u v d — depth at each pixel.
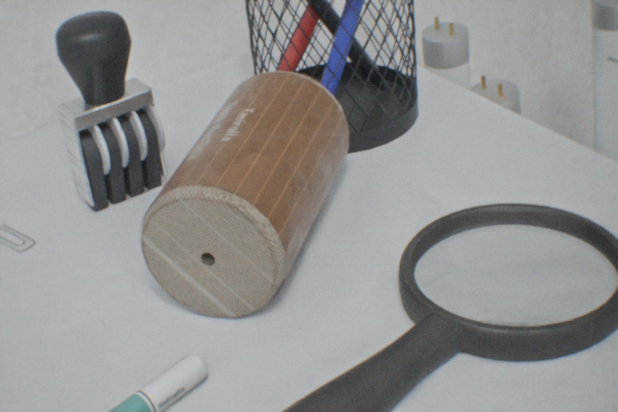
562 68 0.777
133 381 0.398
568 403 0.366
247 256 0.401
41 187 0.522
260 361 0.400
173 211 0.400
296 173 0.422
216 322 0.422
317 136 0.444
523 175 0.486
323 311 0.421
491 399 0.372
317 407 0.352
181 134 0.551
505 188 0.479
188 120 0.563
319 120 0.451
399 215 0.470
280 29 0.633
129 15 0.578
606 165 0.486
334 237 0.461
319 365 0.395
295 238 0.412
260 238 0.395
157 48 0.595
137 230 0.482
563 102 0.792
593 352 0.386
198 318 0.425
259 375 0.394
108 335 0.422
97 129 0.475
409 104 0.546
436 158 0.506
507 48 0.739
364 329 0.409
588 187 0.473
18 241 0.484
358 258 0.447
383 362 0.370
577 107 0.803
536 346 0.378
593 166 0.486
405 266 0.416
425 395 0.377
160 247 0.411
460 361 0.389
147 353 0.411
